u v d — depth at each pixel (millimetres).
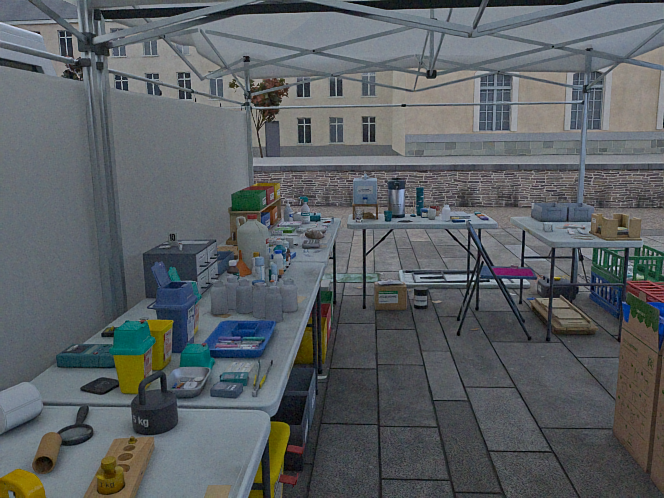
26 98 1934
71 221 2278
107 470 1150
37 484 1115
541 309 4709
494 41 4668
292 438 2563
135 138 2846
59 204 2182
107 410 1557
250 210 4159
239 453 1336
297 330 2183
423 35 4608
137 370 1633
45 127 2075
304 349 3804
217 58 4464
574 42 3622
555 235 4125
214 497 1172
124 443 1335
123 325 1658
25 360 1957
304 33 4704
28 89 1941
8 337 1862
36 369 2024
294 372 3191
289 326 2230
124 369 1634
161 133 3218
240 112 5193
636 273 4573
